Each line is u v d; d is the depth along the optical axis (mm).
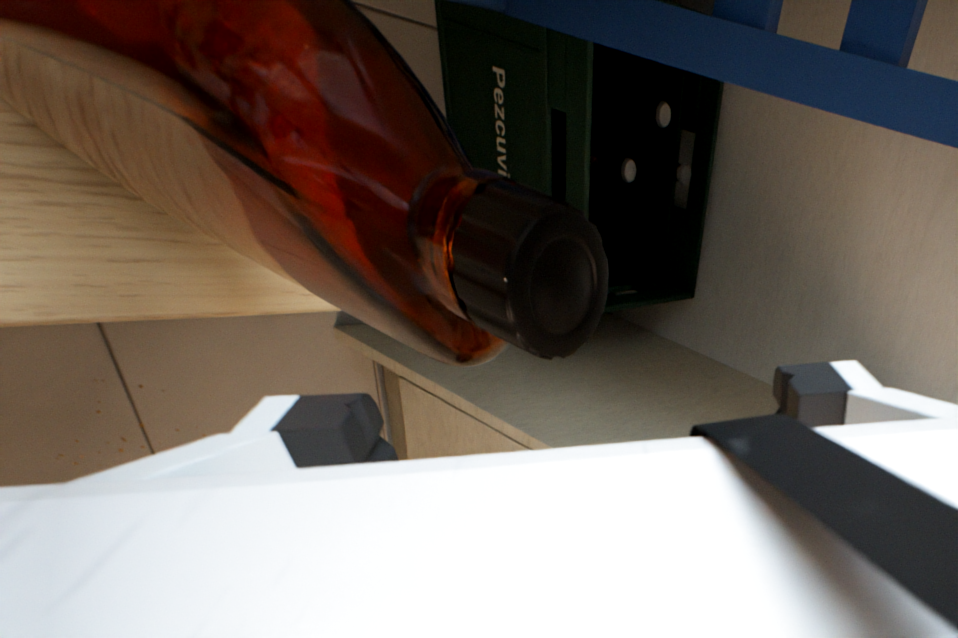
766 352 1245
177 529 54
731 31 498
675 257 1216
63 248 225
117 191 228
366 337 995
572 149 896
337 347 1021
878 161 1002
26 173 210
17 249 216
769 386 1260
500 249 127
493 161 980
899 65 468
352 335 989
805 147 1048
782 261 1150
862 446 66
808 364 112
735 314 1244
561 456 65
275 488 59
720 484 60
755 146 1088
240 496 58
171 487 59
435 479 60
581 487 59
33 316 227
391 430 1155
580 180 912
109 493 58
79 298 233
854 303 1116
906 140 971
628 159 981
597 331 1279
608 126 1089
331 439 92
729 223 1170
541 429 892
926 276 1037
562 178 1102
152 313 251
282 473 63
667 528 54
